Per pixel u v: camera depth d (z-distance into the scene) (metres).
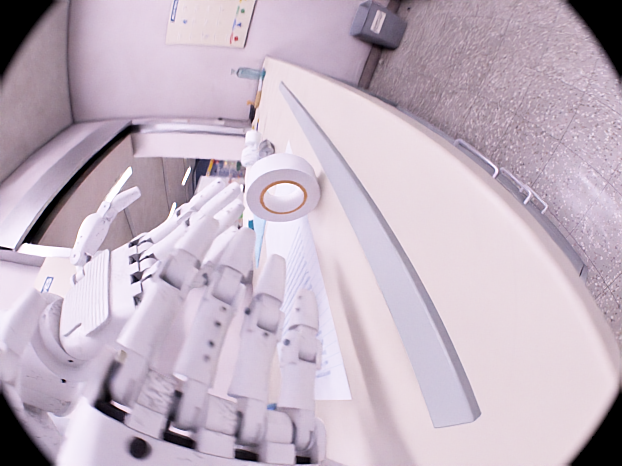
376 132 0.101
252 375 0.063
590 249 0.346
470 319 0.051
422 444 0.053
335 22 1.261
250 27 1.187
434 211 0.069
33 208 0.434
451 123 0.963
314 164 0.185
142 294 0.106
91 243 0.127
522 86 0.528
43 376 0.055
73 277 0.110
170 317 0.061
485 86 0.713
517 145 0.625
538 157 0.539
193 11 0.948
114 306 0.093
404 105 1.312
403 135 0.083
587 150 0.327
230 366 0.493
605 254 0.285
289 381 0.072
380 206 0.099
